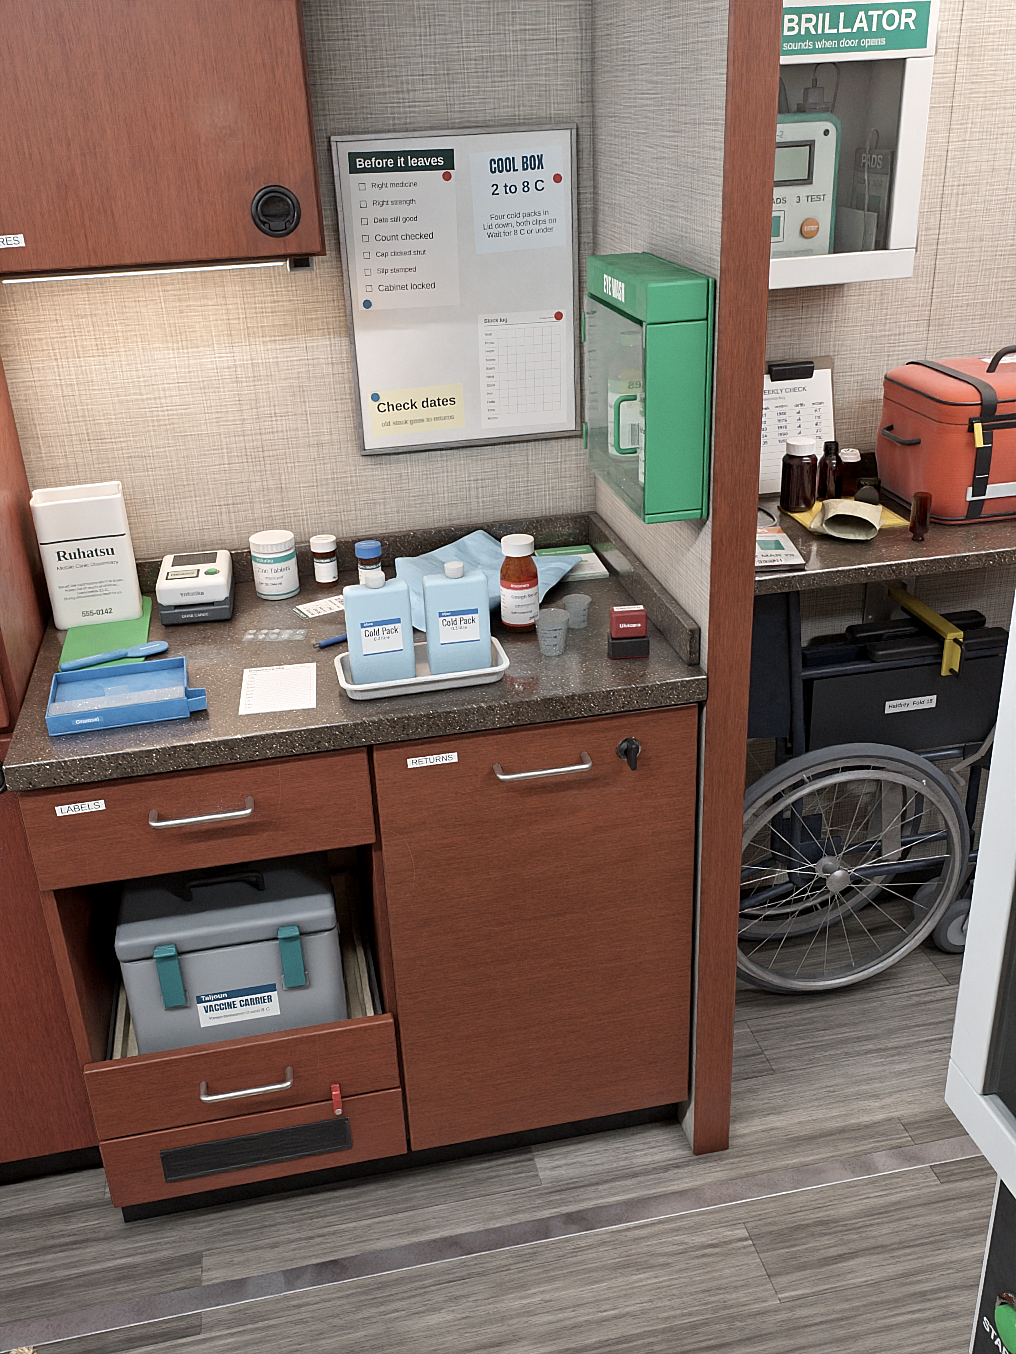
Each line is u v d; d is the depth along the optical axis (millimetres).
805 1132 2212
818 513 2141
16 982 1948
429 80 1945
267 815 1755
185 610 2018
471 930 1906
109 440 2071
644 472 1662
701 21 1521
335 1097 1959
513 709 1743
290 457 2141
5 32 1537
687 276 1591
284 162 1656
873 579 1963
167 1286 1985
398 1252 2021
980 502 2072
